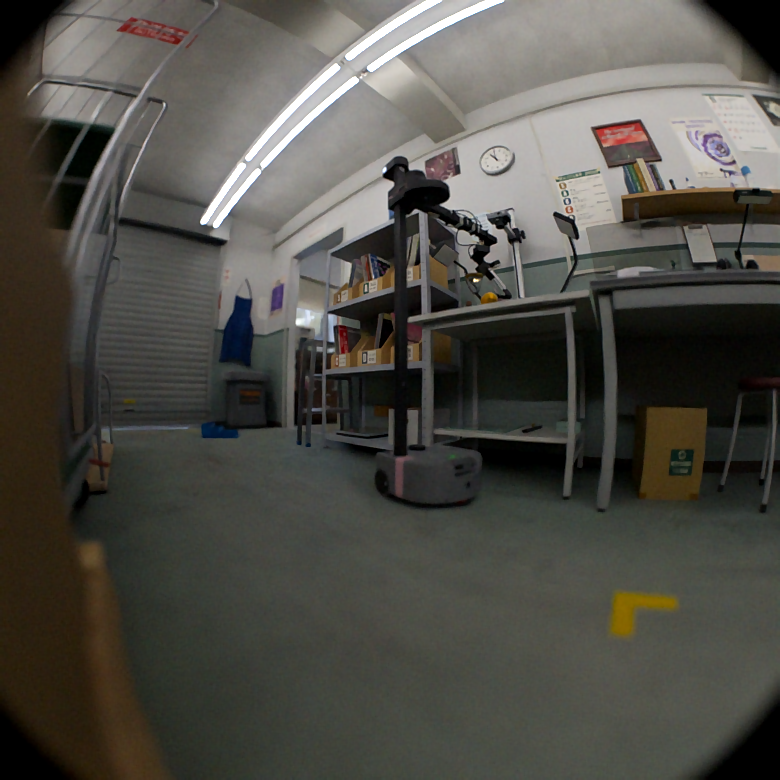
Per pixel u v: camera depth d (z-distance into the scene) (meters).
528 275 1.547
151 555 0.486
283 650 0.314
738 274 0.417
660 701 0.120
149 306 2.542
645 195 0.884
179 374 2.821
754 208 0.529
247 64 1.132
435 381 1.981
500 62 1.154
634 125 0.931
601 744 0.106
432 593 0.480
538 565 0.535
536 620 0.362
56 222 0.484
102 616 0.178
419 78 1.268
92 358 0.646
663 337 1.018
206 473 1.225
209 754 0.115
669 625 0.237
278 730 0.174
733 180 0.552
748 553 0.277
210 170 2.242
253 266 3.521
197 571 0.477
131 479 0.963
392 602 0.455
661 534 0.522
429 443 1.327
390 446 1.698
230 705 0.194
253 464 1.487
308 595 0.464
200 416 2.995
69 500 0.327
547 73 1.140
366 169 2.501
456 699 0.232
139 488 0.883
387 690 0.254
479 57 1.147
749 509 0.434
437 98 1.437
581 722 0.148
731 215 0.672
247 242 3.424
